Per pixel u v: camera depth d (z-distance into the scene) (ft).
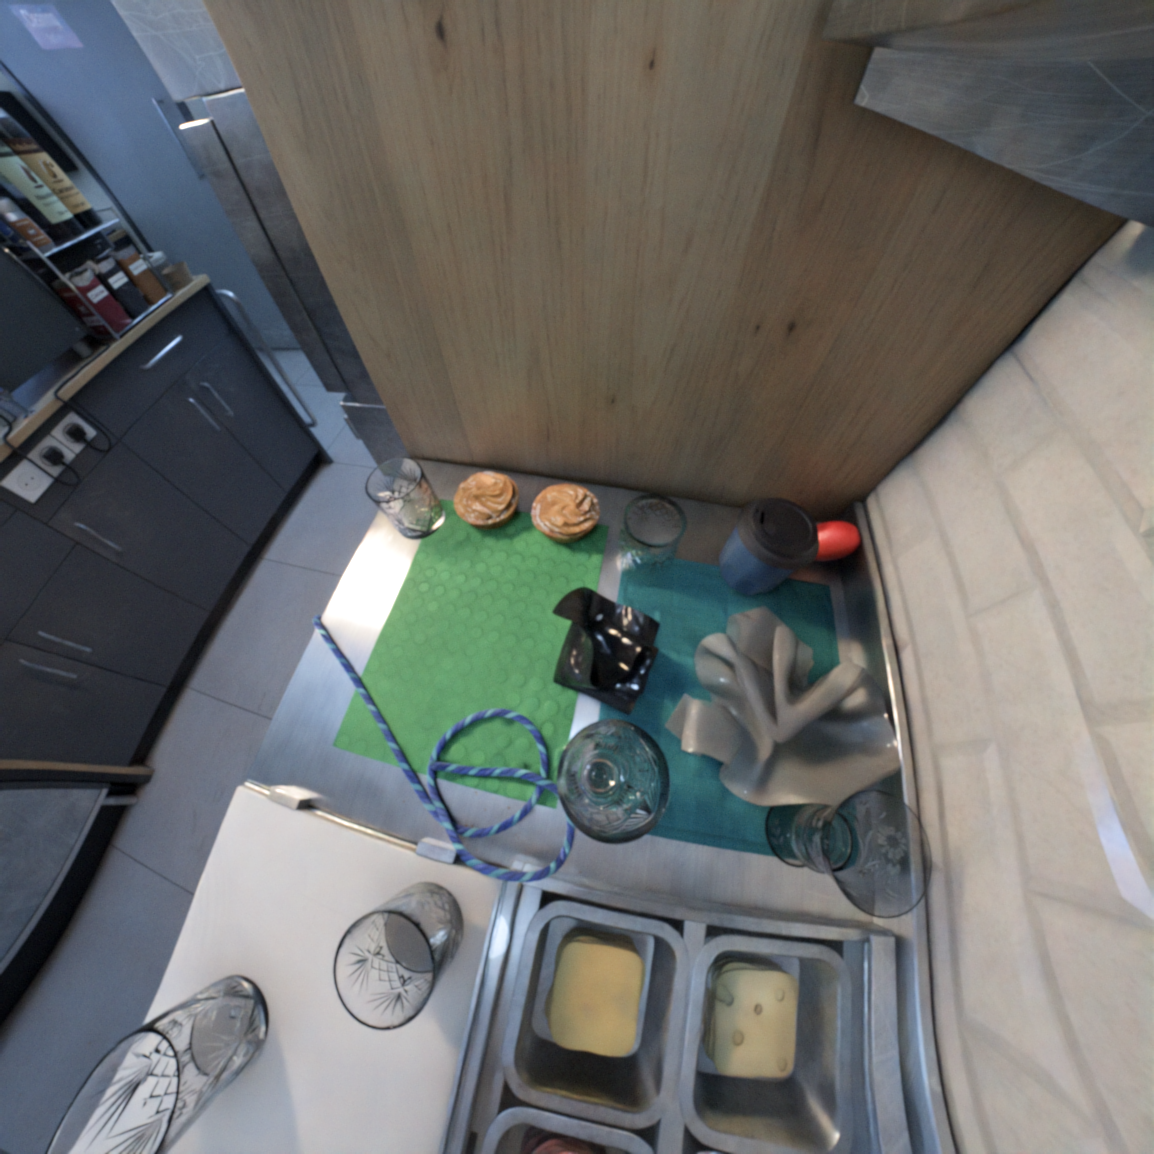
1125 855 0.537
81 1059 2.432
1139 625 0.582
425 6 0.613
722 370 1.288
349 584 1.665
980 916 0.750
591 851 1.166
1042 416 0.843
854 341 1.087
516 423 1.714
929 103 0.548
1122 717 0.589
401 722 1.363
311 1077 0.792
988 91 0.513
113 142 4.450
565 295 1.175
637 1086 0.888
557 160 0.861
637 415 1.539
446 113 0.795
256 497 4.806
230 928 0.967
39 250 2.111
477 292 1.217
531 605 1.597
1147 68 0.465
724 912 1.001
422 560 1.712
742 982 1.043
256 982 0.899
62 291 2.391
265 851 1.090
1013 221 0.707
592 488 1.927
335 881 1.059
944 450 1.199
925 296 0.919
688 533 1.785
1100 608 0.659
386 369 1.574
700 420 1.493
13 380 2.186
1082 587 0.704
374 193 0.982
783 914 1.039
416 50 0.682
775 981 1.038
